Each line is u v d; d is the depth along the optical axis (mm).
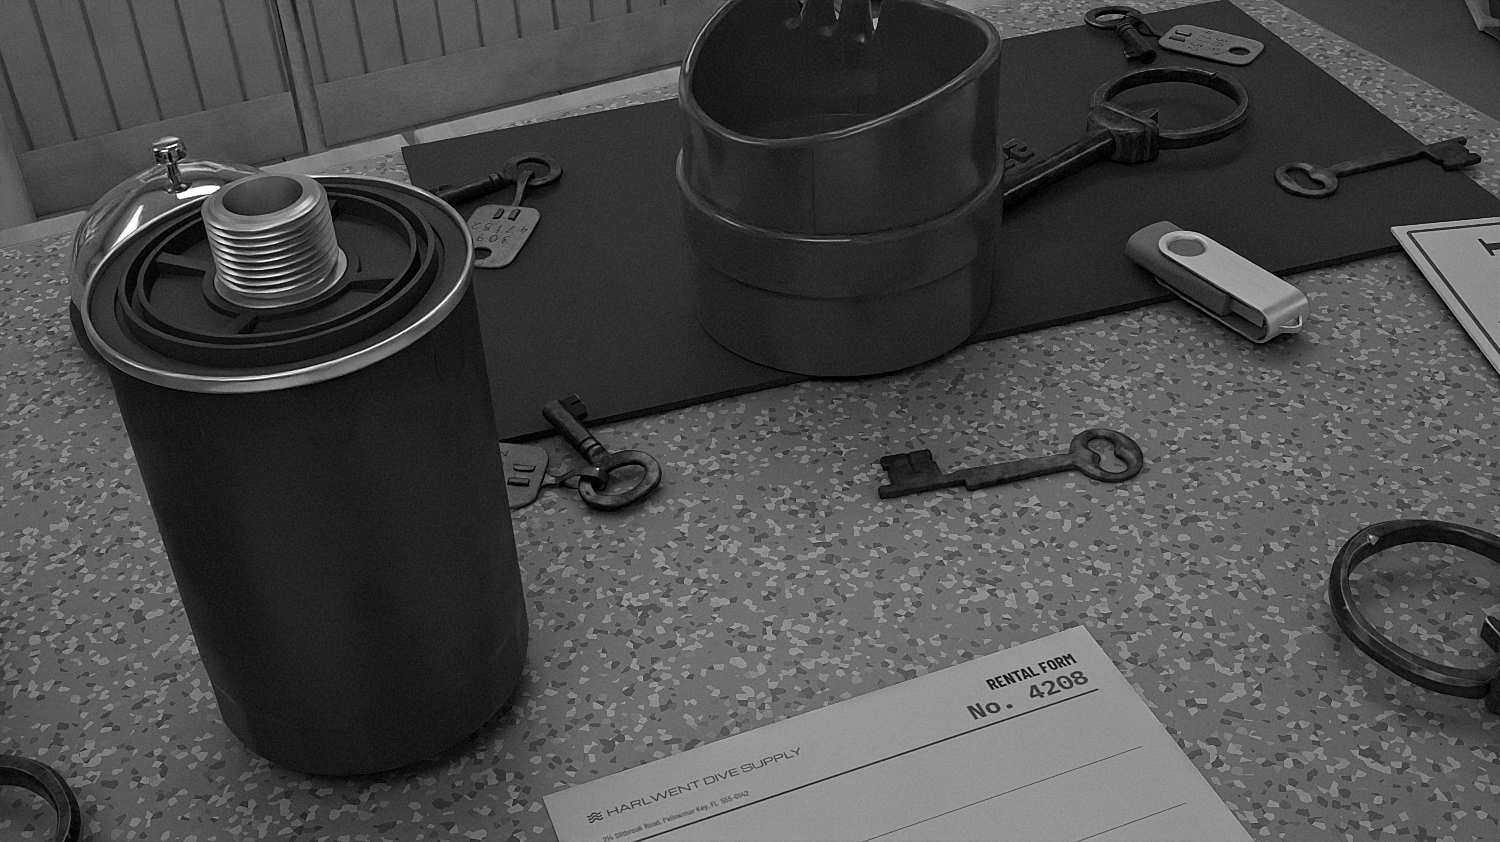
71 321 548
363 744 385
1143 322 538
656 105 667
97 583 462
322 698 375
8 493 495
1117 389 511
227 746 413
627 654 431
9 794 404
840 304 500
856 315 503
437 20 2693
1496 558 432
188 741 414
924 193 485
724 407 513
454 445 358
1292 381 510
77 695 429
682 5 2857
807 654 428
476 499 372
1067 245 571
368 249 363
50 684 432
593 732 411
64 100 2513
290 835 390
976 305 526
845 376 522
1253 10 718
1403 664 402
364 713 379
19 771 395
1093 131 607
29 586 462
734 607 443
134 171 2609
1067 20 719
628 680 424
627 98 679
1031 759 397
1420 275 552
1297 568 445
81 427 519
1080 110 647
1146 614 434
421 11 2672
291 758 390
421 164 637
